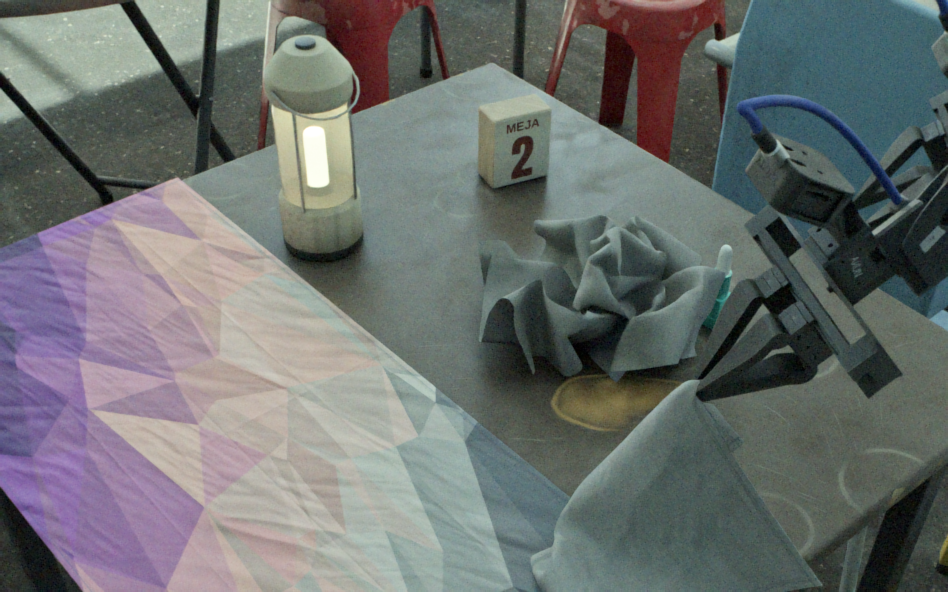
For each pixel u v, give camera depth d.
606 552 0.884
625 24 2.230
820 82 1.372
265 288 1.096
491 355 1.048
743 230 1.197
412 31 3.056
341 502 0.921
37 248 1.125
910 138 0.974
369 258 1.136
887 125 1.337
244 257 1.127
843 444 0.993
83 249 1.127
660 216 1.207
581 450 0.973
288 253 1.136
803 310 0.719
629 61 2.628
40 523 0.893
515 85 1.377
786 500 0.946
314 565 0.878
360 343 1.049
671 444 0.792
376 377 1.020
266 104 2.410
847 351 0.690
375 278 1.115
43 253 1.120
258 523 0.903
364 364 1.031
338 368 1.026
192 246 1.136
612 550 0.882
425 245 1.154
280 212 1.117
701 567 0.862
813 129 1.414
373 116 1.316
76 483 0.922
